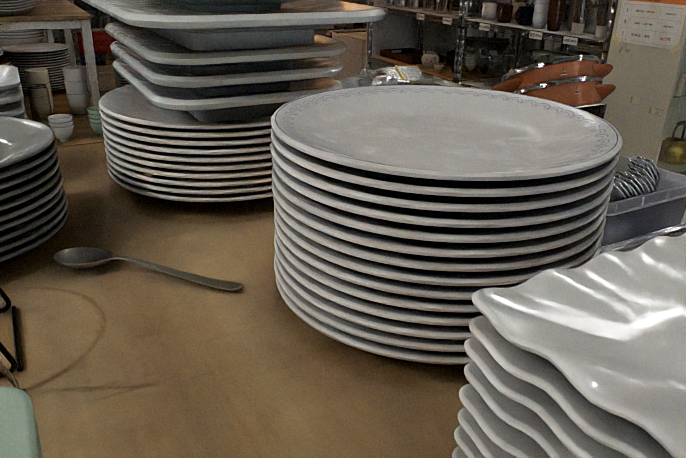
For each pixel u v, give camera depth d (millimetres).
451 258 402
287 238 451
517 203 363
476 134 486
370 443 367
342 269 413
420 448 364
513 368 266
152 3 693
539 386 253
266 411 391
